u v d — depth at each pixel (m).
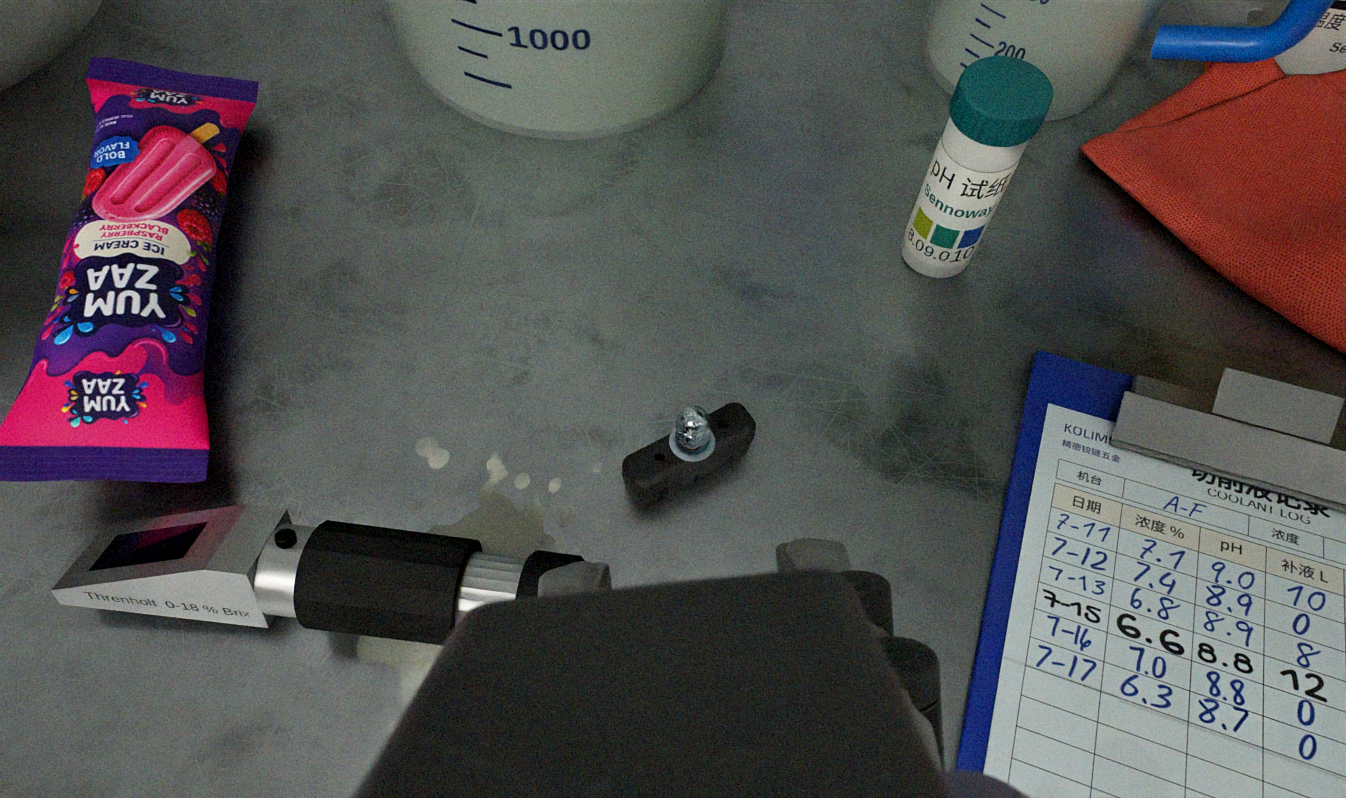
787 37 0.456
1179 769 0.286
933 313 0.375
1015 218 0.404
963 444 0.344
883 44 0.457
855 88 0.440
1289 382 0.367
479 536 0.314
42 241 0.365
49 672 0.285
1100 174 0.420
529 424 0.338
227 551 0.273
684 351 0.359
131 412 0.303
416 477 0.324
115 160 0.344
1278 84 0.435
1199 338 0.376
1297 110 0.429
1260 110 0.432
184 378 0.314
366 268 0.369
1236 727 0.294
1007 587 0.313
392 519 0.315
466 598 0.273
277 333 0.351
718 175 0.407
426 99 0.419
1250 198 0.407
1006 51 0.406
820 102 0.434
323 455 0.326
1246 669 0.303
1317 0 0.379
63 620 0.293
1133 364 0.367
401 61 0.430
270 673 0.287
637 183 0.402
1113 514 0.329
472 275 0.371
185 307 0.325
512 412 0.340
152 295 0.319
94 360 0.304
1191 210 0.395
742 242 0.389
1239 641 0.308
